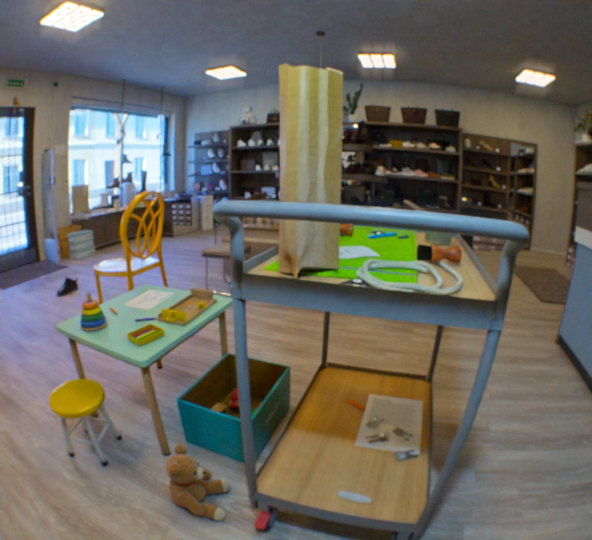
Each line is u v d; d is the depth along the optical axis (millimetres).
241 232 590
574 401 1235
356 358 1877
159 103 5685
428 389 1235
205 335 2117
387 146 4935
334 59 4214
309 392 1251
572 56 2272
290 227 601
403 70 4399
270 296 592
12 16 1587
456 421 1286
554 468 875
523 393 1400
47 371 1506
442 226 402
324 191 610
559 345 1821
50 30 2160
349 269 686
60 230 3823
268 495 748
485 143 4778
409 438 972
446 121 4541
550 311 2402
